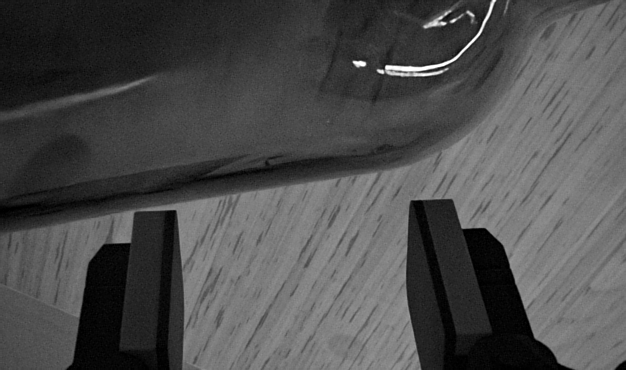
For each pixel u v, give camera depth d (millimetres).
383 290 395
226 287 417
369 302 401
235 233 395
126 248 190
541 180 341
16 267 443
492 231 361
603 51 304
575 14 299
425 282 183
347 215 374
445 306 171
